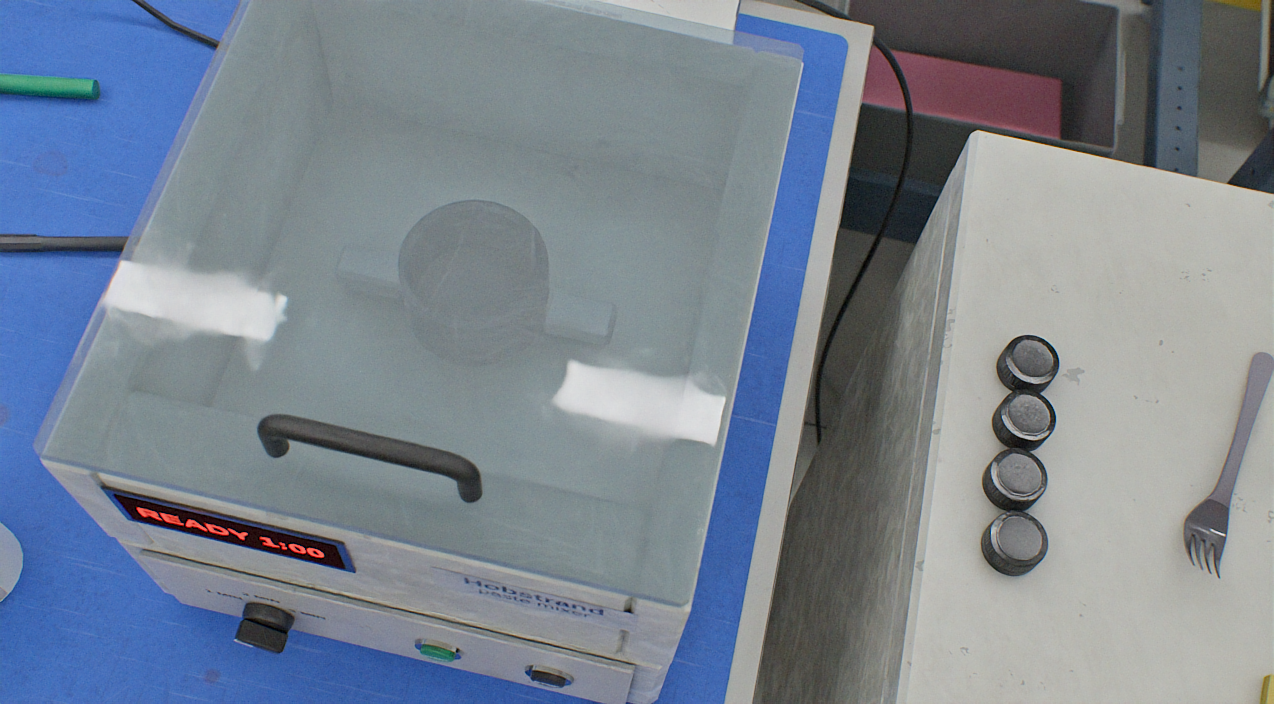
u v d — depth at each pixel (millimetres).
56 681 864
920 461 899
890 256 2054
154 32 1100
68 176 1033
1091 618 828
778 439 977
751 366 1000
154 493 675
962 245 945
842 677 1017
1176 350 917
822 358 1563
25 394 951
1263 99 2097
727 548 935
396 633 809
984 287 929
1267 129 2214
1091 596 834
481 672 854
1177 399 900
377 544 668
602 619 699
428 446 631
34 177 1031
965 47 2185
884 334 1211
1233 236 963
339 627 828
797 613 1390
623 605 669
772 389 992
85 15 1103
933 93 2155
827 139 1097
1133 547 851
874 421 1152
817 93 1117
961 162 1006
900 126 1962
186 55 1092
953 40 2176
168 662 875
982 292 927
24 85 1051
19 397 950
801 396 994
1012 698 802
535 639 772
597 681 805
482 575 677
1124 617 830
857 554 1079
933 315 978
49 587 891
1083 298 931
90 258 1003
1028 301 927
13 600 886
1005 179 971
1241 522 863
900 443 994
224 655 879
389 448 625
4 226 1010
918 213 1794
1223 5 2329
